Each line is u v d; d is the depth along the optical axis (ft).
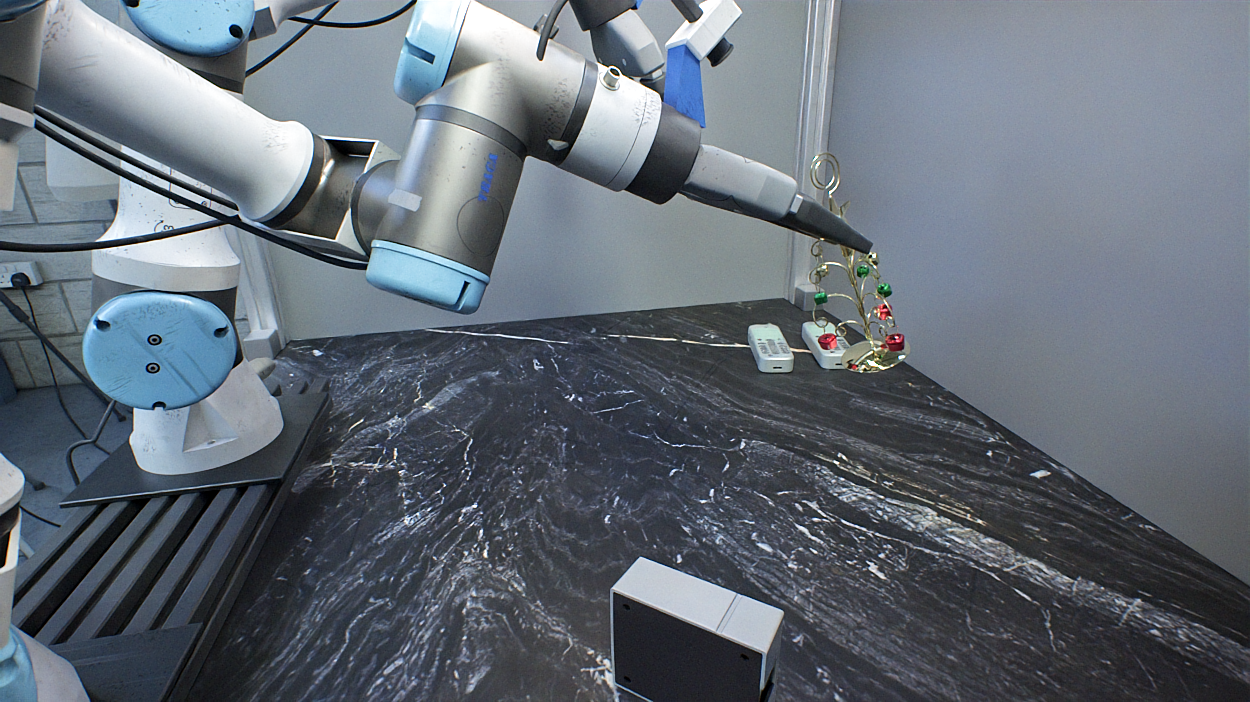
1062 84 1.974
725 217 3.579
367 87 3.007
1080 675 1.363
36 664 1.075
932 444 2.246
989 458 2.153
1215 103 1.561
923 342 2.765
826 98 3.308
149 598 1.462
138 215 1.439
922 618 1.519
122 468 1.950
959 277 2.506
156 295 1.437
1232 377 1.581
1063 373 2.070
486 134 1.059
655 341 3.228
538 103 1.098
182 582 1.531
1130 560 1.683
